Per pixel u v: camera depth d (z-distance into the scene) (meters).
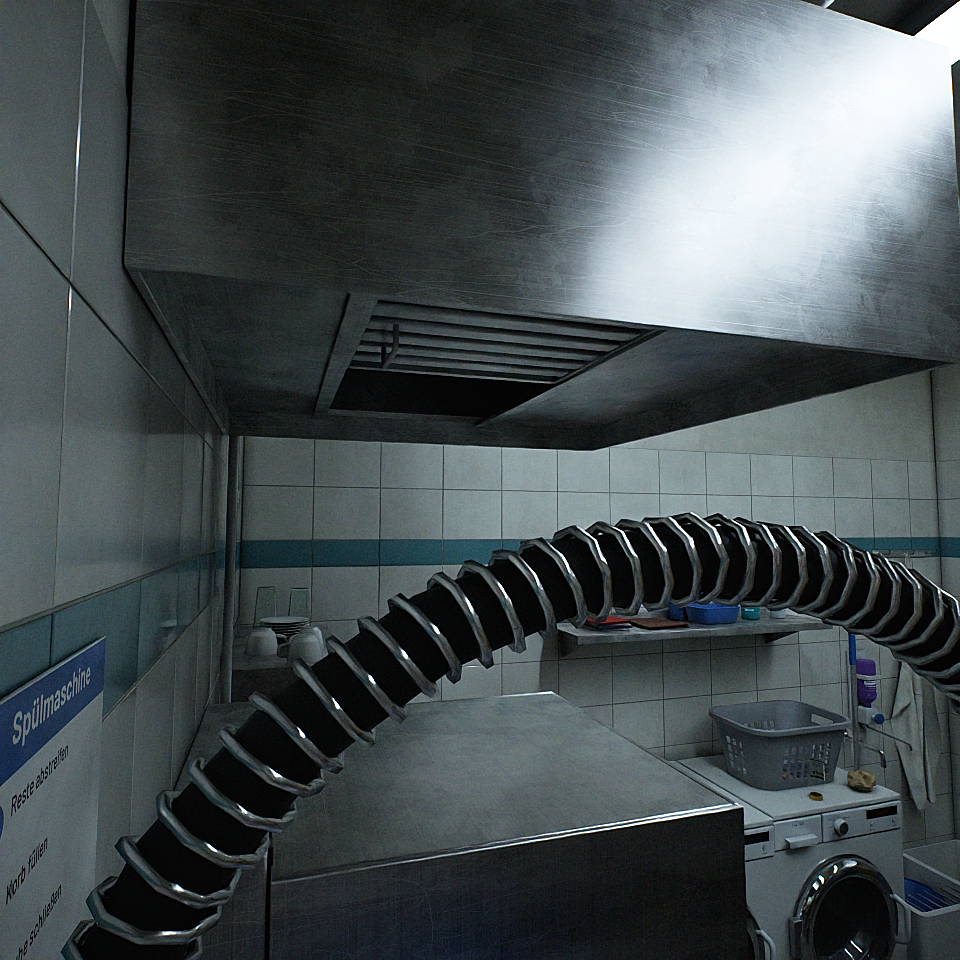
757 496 2.980
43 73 0.336
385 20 0.590
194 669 1.037
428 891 0.724
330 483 2.383
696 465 2.888
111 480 0.493
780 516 3.013
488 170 0.611
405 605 0.182
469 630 0.183
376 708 0.175
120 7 0.499
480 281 0.601
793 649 2.981
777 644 2.955
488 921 0.743
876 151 0.772
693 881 0.829
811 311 0.723
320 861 0.717
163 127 0.524
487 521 2.562
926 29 1.240
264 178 0.546
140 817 0.637
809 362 1.022
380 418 1.561
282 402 1.371
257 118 0.548
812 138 0.742
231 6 0.548
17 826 0.316
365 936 0.700
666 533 0.212
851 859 2.255
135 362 0.564
